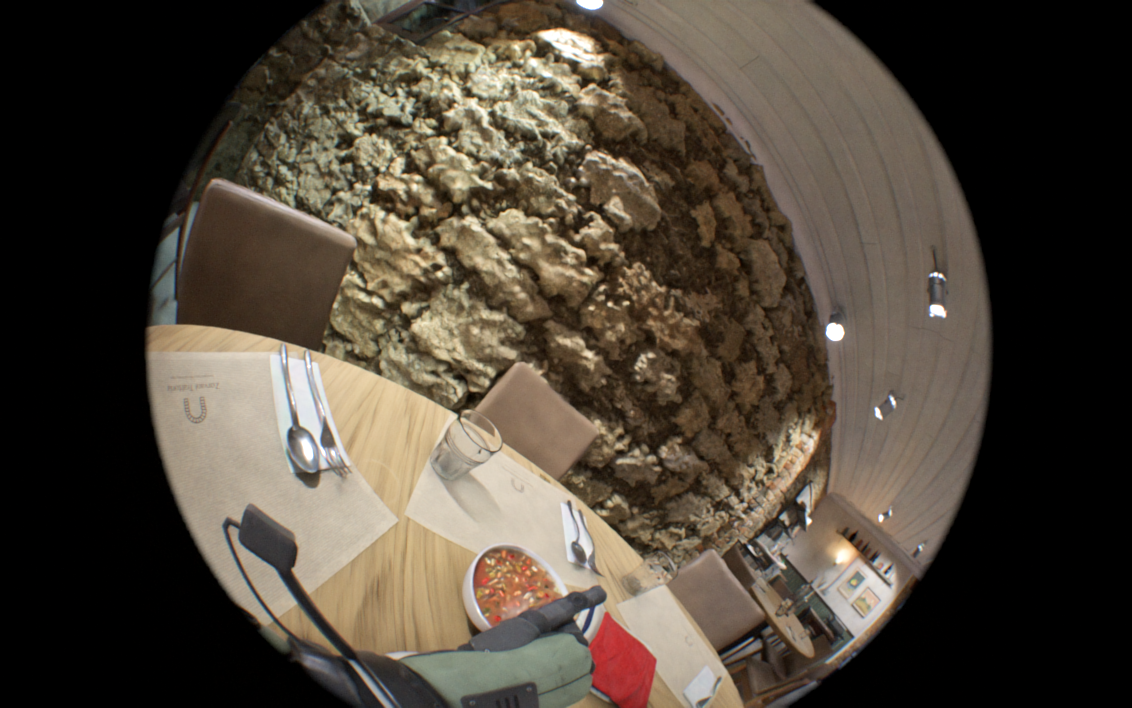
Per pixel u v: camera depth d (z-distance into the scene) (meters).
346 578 0.100
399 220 0.850
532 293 1.058
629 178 0.952
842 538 1.916
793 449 1.785
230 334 0.116
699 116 0.931
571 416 0.953
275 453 0.124
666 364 1.218
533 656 0.060
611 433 1.289
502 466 0.479
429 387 1.021
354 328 0.908
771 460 1.695
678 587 0.630
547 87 0.797
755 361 1.369
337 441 0.213
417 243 0.898
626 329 1.119
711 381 1.264
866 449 1.495
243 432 0.095
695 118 0.920
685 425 1.359
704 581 0.610
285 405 0.167
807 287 1.332
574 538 0.430
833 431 1.989
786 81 0.434
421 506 0.254
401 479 0.262
